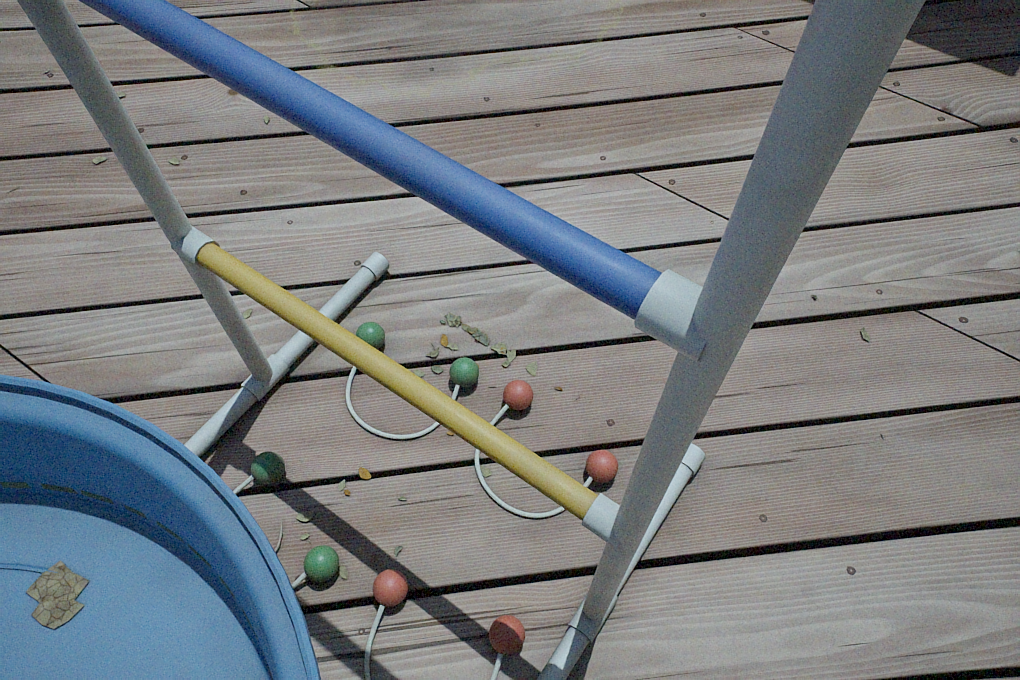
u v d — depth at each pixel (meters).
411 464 1.051
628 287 0.383
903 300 1.171
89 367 1.132
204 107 1.392
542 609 0.955
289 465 1.053
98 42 1.476
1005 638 0.937
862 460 1.047
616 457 1.052
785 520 1.007
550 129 1.357
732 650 0.930
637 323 0.385
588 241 0.394
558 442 1.064
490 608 0.957
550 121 1.367
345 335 0.753
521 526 1.006
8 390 0.572
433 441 1.067
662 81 1.410
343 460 1.056
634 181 1.295
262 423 1.084
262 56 0.468
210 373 1.125
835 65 0.230
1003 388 1.098
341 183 1.302
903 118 1.354
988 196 1.266
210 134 1.359
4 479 0.632
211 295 0.899
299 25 1.497
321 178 1.308
